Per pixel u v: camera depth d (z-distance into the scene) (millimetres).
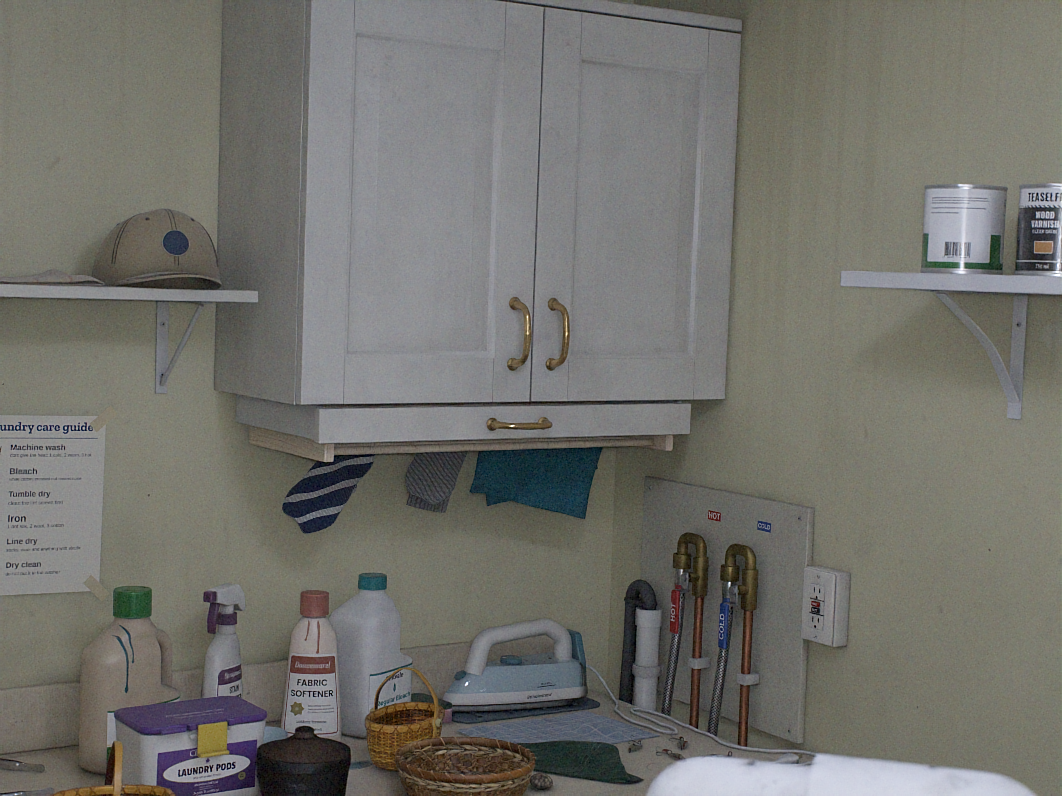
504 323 2729
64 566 2697
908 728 2645
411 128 2611
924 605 2615
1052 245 2194
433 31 2617
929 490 2604
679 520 3084
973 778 1231
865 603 2719
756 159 2923
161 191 2737
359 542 2983
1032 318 2437
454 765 2615
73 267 2670
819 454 2803
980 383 2518
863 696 2725
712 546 3008
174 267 2551
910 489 2636
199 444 2807
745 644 2894
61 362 2671
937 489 2590
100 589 2732
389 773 2629
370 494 2987
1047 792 2425
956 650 2563
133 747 2397
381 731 2603
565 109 2758
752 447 2940
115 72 2681
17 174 2611
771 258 2895
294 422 2640
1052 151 2405
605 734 2882
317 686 2738
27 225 2625
